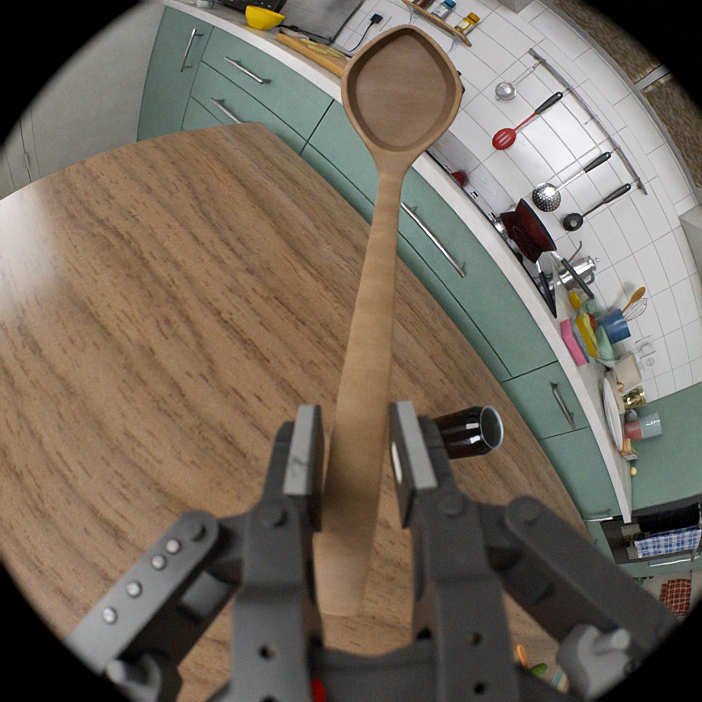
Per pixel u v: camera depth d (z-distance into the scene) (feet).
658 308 2.362
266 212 1.330
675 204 1.605
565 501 2.121
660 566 2.201
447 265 1.981
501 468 1.657
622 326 2.440
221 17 1.158
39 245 0.592
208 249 1.072
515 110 2.139
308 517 0.208
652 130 1.319
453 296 2.117
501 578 0.175
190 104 2.058
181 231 1.019
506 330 2.017
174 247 0.980
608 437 1.896
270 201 1.374
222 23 1.172
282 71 1.510
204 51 1.531
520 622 1.256
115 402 0.687
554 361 1.934
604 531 2.478
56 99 1.107
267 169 1.457
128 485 0.624
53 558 0.358
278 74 1.539
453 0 1.435
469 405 1.677
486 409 1.177
